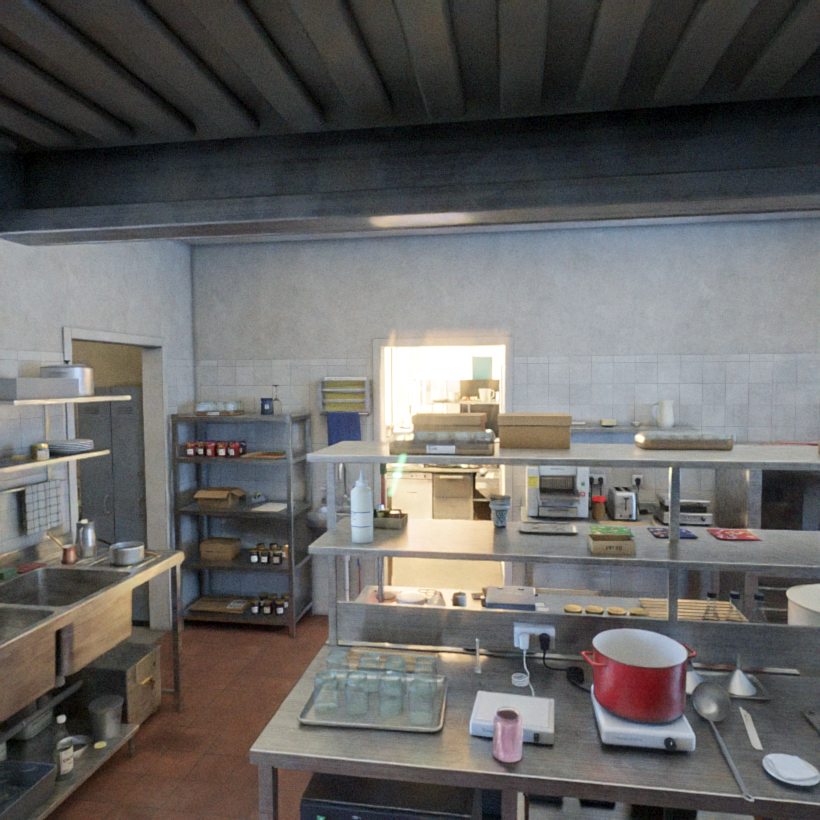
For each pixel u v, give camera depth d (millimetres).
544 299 4427
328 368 4709
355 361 4672
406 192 419
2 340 3051
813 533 2127
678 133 421
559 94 371
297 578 4848
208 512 4450
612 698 1626
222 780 2837
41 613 2551
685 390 4306
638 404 4362
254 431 4834
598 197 399
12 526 3112
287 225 446
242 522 4895
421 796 1656
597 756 1565
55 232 464
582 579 4495
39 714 2869
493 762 1543
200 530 4957
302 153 464
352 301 4652
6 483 3074
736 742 1622
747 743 1617
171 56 310
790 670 2018
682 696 1611
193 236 479
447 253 4518
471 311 4514
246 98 374
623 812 2329
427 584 5533
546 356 4444
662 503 4089
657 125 423
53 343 3390
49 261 3358
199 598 4978
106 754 2809
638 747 1602
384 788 1689
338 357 4695
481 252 4479
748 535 2087
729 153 417
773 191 382
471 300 4510
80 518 4647
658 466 1811
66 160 495
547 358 4444
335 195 426
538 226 4297
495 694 1786
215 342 4847
